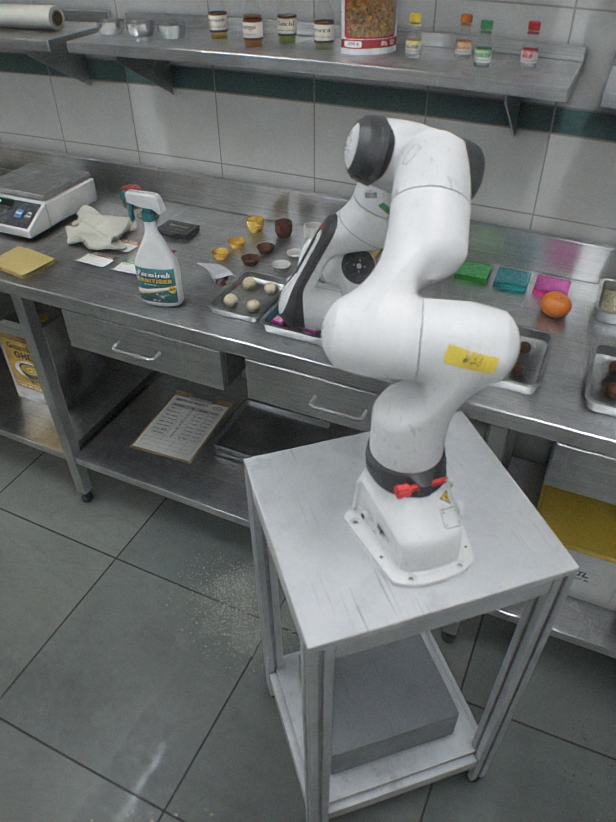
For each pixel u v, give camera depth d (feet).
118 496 7.312
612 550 4.988
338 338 2.690
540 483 6.442
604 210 4.995
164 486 6.444
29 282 5.371
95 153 6.763
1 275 5.474
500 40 4.557
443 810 4.811
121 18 5.719
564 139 4.814
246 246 5.838
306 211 6.046
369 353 2.670
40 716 5.375
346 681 4.771
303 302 4.146
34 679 5.631
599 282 5.095
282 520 3.443
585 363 4.442
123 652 5.840
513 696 4.076
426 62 4.355
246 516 6.143
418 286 2.830
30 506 7.197
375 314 2.653
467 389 2.728
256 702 5.482
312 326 4.276
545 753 5.122
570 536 5.100
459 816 4.776
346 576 3.168
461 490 3.600
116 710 5.424
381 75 4.284
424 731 4.578
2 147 7.168
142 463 6.695
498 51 4.606
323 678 3.105
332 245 3.834
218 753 5.153
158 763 5.090
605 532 5.126
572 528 5.162
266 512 3.487
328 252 3.875
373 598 3.070
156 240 4.726
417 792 4.915
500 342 2.601
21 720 5.346
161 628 6.030
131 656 5.810
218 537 6.860
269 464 3.766
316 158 5.762
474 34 4.644
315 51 4.640
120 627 6.037
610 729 5.257
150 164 6.555
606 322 4.812
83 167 6.851
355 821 4.761
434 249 2.704
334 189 5.871
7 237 6.054
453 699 4.988
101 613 6.152
